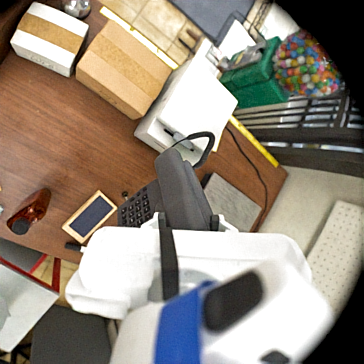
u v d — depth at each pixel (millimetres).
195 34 1371
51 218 588
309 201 777
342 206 637
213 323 79
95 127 572
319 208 731
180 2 1290
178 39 1351
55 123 534
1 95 471
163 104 486
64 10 449
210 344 73
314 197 766
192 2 1317
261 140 1017
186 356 69
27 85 487
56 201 582
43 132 529
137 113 517
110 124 584
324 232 658
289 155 774
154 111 523
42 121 521
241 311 74
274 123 988
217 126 530
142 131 531
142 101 502
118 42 449
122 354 94
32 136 521
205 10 1364
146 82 494
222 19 1425
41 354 1045
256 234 187
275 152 832
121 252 185
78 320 1478
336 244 606
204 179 710
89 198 613
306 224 750
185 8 1313
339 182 698
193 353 68
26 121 508
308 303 68
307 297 68
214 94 505
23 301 697
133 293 154
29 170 538
